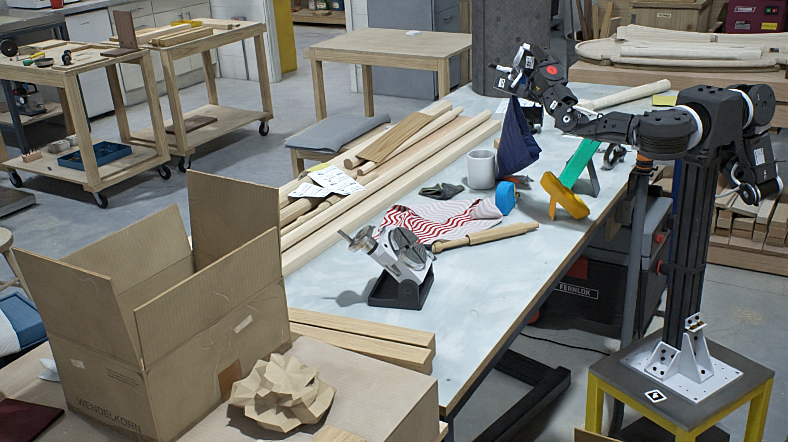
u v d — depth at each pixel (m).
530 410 2.556
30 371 1.317
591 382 2.087
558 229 1.939
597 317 2.981
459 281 1.721
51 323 1.113
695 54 3.246
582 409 2.637
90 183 4.393
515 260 1.799
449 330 1.541
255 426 1.136
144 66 4.564
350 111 6.084
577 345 2.985
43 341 1.439
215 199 1.292
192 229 1.345
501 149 2.185
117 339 1.027
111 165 4.662
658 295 3.074
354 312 1.623
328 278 1.766
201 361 1.130
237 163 5.102
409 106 6.127
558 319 3.161
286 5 7.221
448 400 1.339
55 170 4.629
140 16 6.414
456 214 2.049
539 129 2.675
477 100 3.047
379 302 1.631
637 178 2.228
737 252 3.436
